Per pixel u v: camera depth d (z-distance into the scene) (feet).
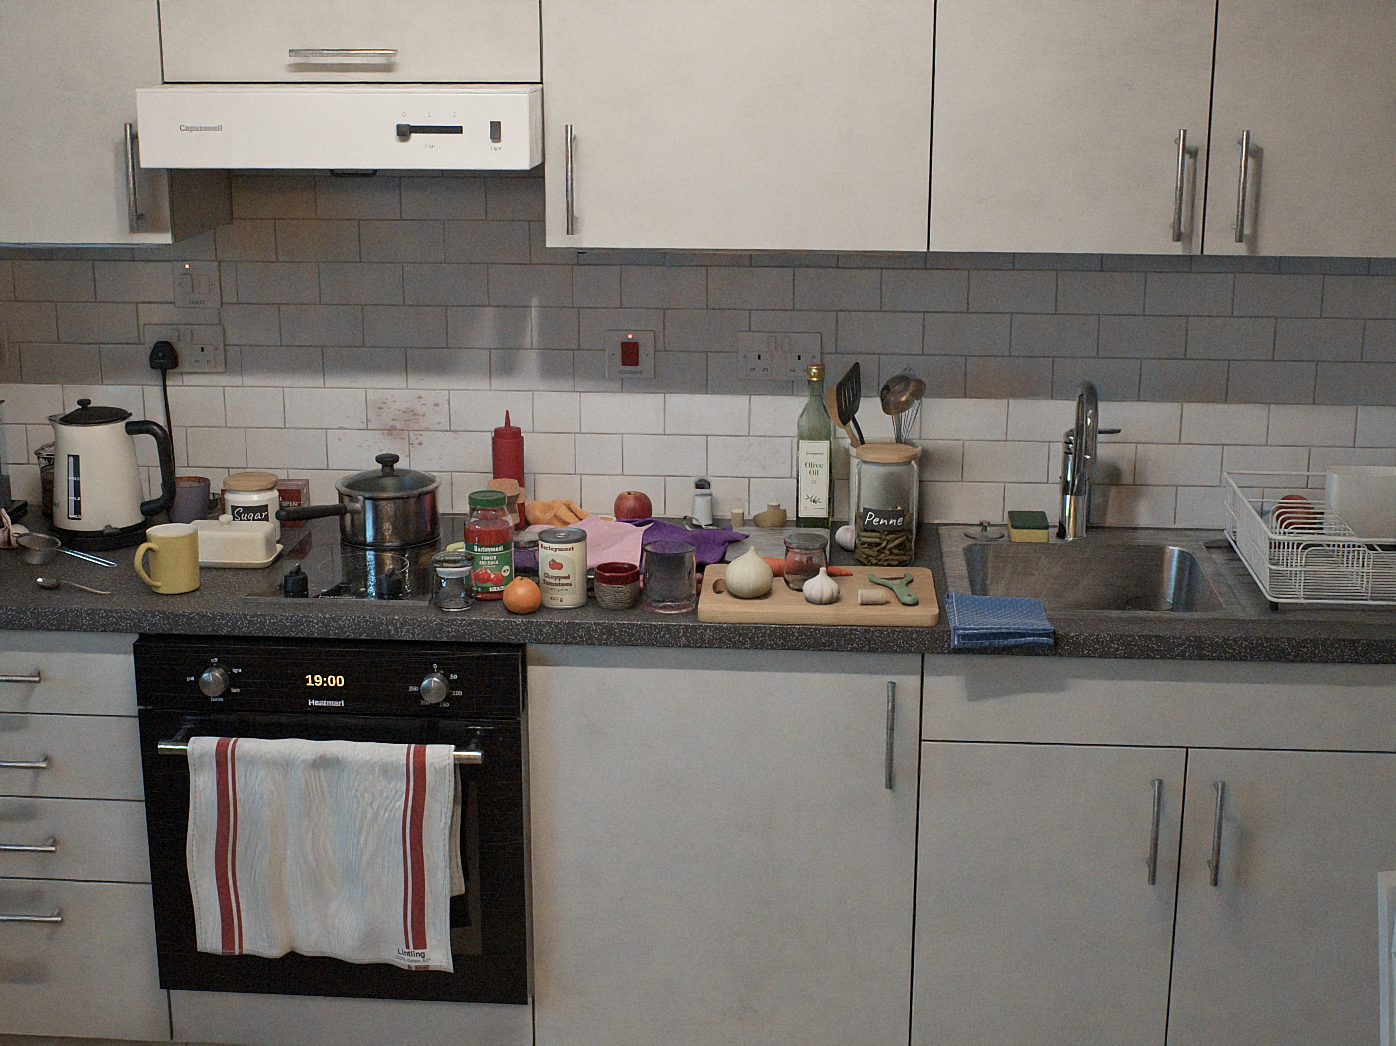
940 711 9.883
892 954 10.241
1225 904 10.035
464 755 9.773
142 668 9.994
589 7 9.992
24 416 11.885
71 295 11.672
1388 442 11.317
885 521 10.628
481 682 9.877
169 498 11.180
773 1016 10.383
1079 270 11.199
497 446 11.337
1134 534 11.359
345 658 9.898
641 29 10.001
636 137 10.141
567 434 11.665
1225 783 9.729
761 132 10.088
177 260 11.542
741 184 10.163
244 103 9.818
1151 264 11.161
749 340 11.410
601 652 9.936
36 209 10.468
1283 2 9.736
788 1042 10.415
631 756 10.067
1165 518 11.528
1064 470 11.180
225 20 10.142
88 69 10.258
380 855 9.910
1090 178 10.024
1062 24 9.842
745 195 10.176
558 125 10.155
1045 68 9.903
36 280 11.664
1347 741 9.767
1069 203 10.064
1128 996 10.204
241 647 9.925
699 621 9.825
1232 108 9.884
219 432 11.820
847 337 11.395
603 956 10.366
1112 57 9.865
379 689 9.927
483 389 11.633
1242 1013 10.182
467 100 9.734
